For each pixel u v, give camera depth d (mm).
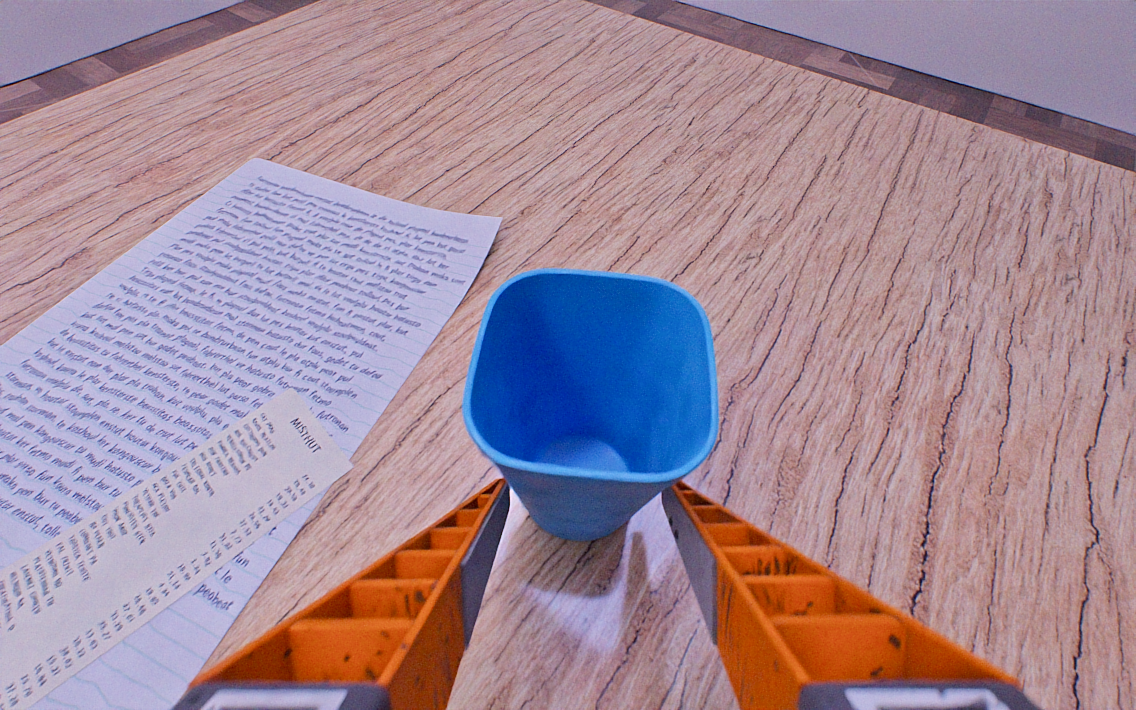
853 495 206
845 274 281
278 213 303
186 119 362
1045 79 380
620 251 289
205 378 234
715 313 263
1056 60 370
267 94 384
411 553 109
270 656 78
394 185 321
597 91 394
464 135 355
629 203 314
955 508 204
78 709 161
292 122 362
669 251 289
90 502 199
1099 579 189
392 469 210
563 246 290
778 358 246
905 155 350
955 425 226
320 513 199
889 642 77
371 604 95
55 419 220
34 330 248
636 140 355
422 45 435
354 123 362
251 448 213
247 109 371
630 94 392
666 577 187
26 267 274
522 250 288
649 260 285
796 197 320
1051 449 220
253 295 264
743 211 311
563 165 336
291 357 241
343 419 222
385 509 200
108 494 201
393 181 323
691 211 311
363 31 450
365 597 95
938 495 207
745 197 319
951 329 259
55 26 392
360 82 397
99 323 252
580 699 165
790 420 226
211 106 373
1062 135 369
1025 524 200
